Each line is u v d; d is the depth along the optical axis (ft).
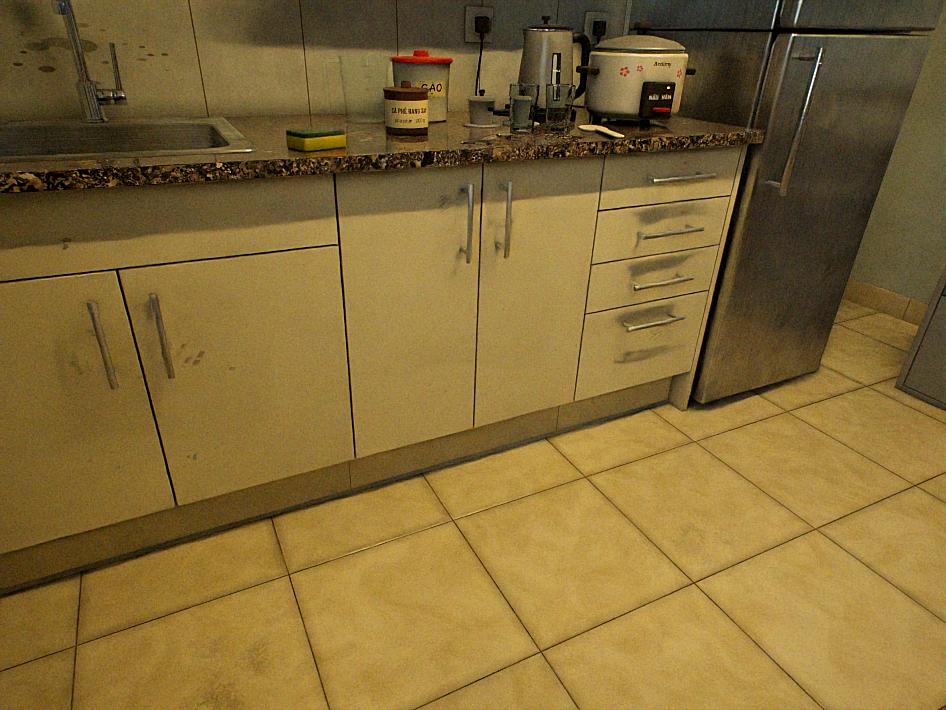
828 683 3.809
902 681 3.840
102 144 4.413
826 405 6.694
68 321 3.500
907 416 6.542
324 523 4.900
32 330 3.440
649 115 5.056
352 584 4.371
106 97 4.404
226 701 3.604
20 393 3.552
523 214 4.548
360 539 4.756
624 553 4.699
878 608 4.321
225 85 4.943
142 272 3.560
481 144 4.157
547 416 5.913
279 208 3.745
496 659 3.880
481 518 4.994
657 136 4.682
